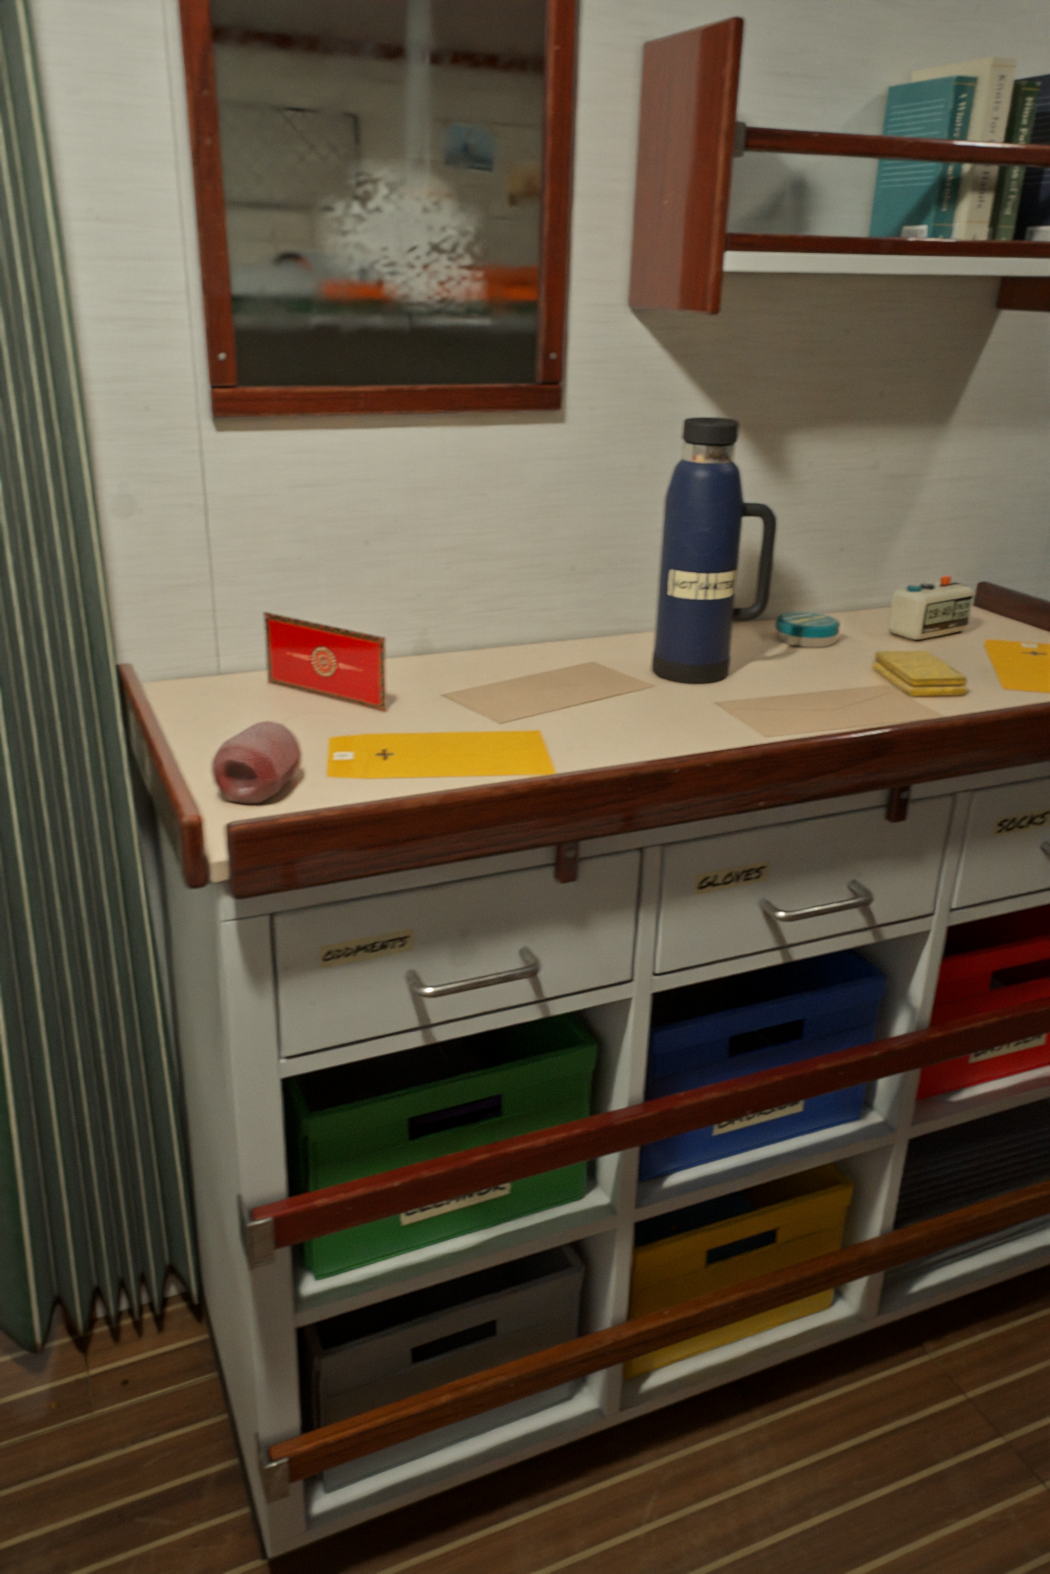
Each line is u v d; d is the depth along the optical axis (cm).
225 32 114.9
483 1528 139.1
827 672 144.7
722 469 131.1
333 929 103.0
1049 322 166.4
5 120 104.1
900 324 157.0
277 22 116.2
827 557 166.2
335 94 120.4
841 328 153.8
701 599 135.4
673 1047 128.6
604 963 116.5
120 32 112.4
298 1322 118.0
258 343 125.9
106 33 112.0
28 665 120.5
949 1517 142.1
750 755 111.2
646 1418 152.5
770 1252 148.8
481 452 140.8
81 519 119.9
